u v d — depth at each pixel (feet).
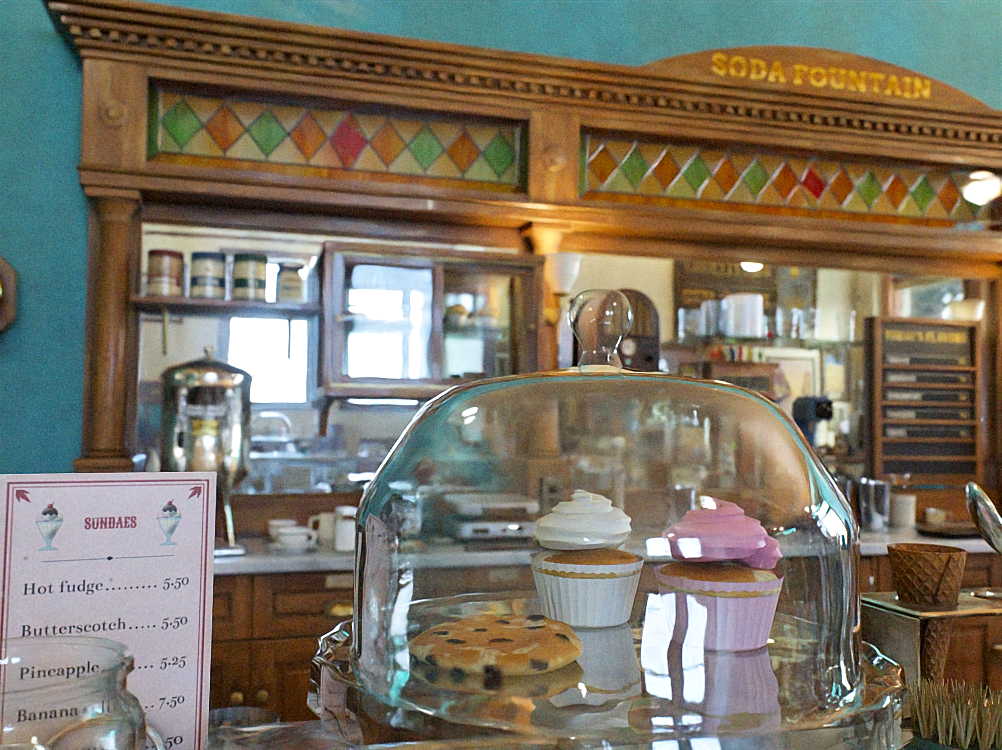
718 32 11.643
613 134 11.060
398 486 9.173
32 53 9.468
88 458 8.969
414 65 9.691
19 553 1.559
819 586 9.701
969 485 1.579
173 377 8.665
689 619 1.511
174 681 1.646
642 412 10.993
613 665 9.010
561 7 11.075
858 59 11.219
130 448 9.409
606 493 10.829
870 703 2.045
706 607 1.490
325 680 8.281
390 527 8.975
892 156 11.538
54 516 1.581
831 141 11.264
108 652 1.606
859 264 11.883
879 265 11.965
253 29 9.168
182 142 9.725
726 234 10.850
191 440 8.615
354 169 9.694
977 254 11.971
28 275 9.370
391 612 8.470
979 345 12.236
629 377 10.254
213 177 9.227
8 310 9.039
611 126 10.484
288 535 8.496
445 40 10.664
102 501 1.611
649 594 9.172
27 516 1.566
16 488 1.561
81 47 8.969
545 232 10.287
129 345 9.446
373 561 8.371
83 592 1.594
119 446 9.052
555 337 10.346
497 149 10.673
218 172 9.285
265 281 9.405
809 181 11.798
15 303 9.077
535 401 10.281
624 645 9.050
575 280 9.918
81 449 9.334
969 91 12.656
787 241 11.228
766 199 11.618
